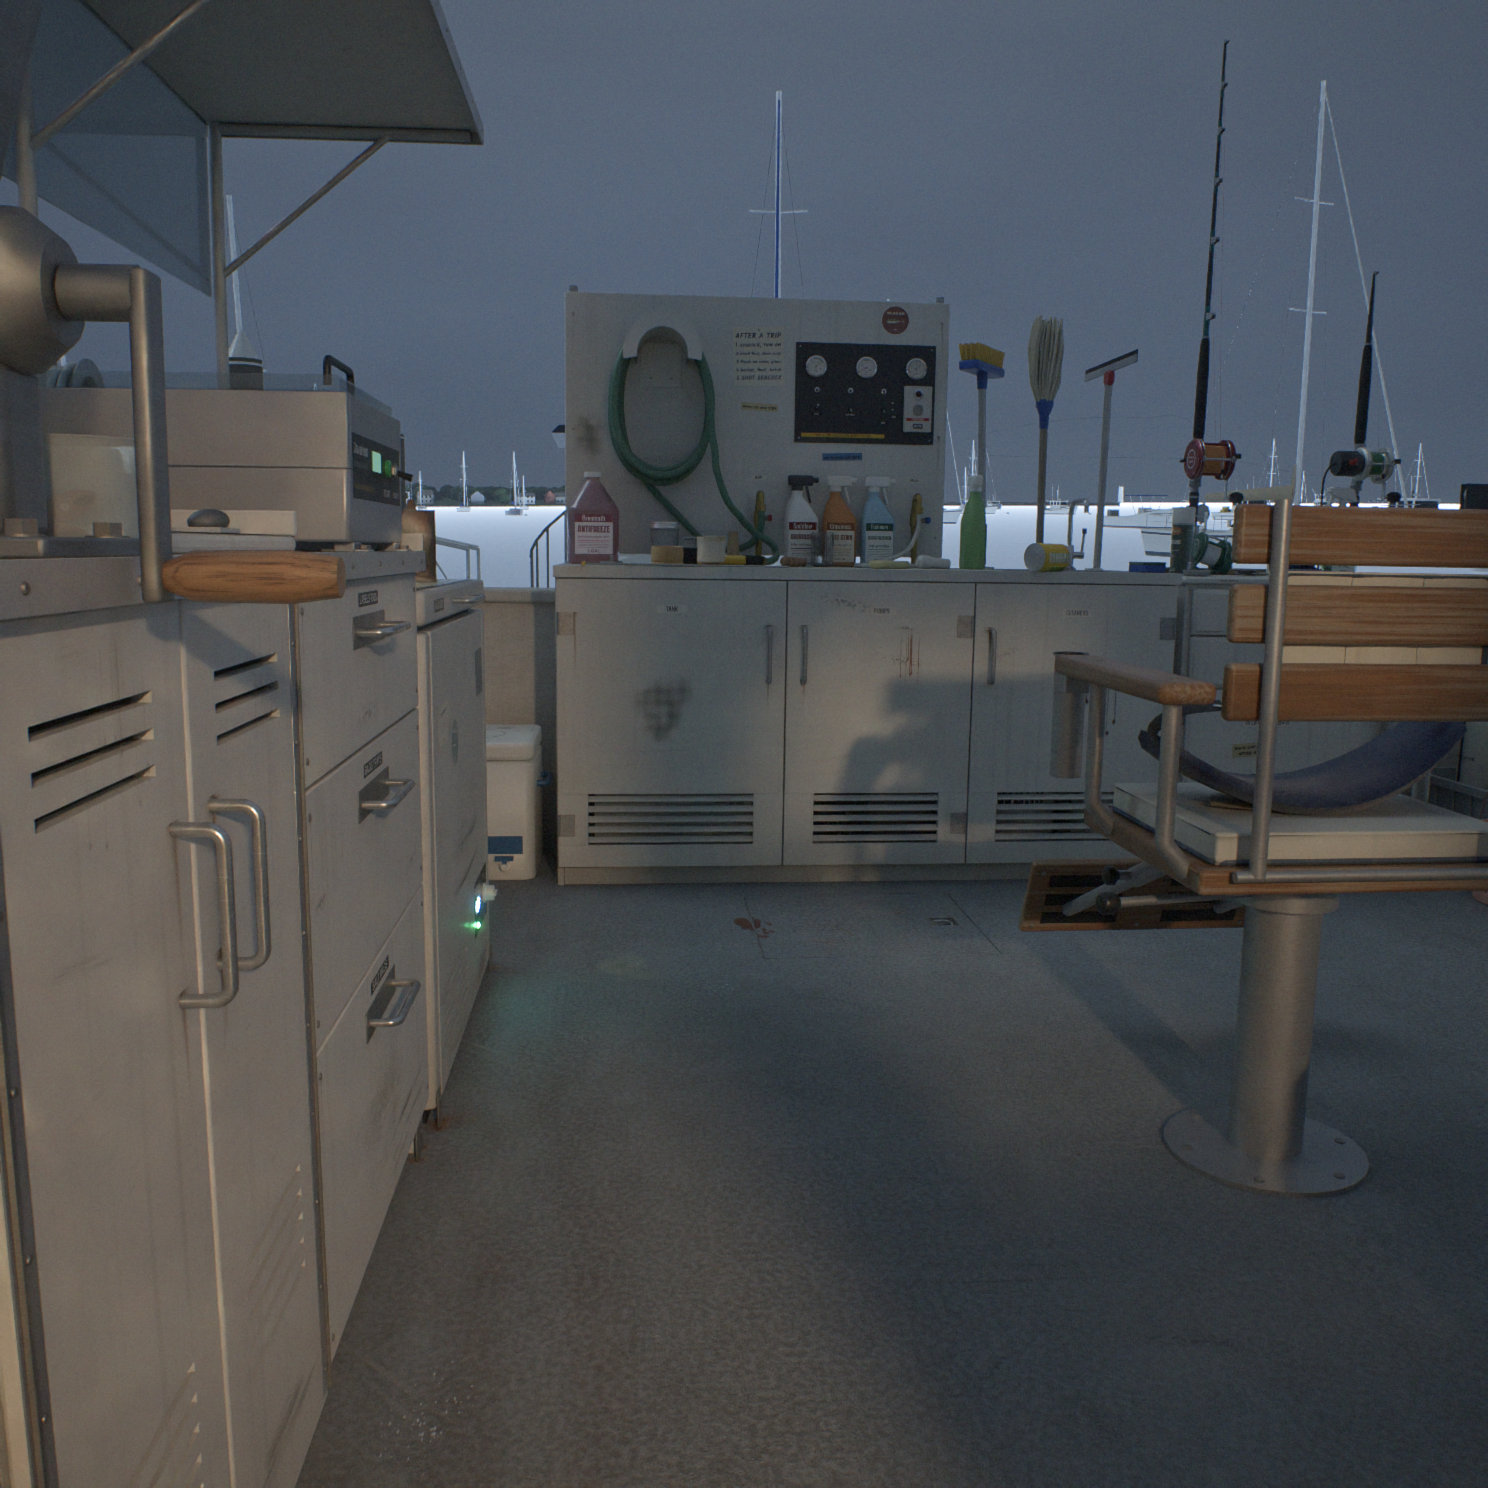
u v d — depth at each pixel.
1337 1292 1.575
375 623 1.517
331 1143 1.293
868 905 3.302
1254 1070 1.901
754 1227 1.722
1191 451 3.955
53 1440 0.658
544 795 3.952
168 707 0.840
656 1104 2.102
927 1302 1.552
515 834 3.482
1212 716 3.624
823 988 2.672
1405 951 2.960
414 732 1.800
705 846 3.458
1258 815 1.619
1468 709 1.645
